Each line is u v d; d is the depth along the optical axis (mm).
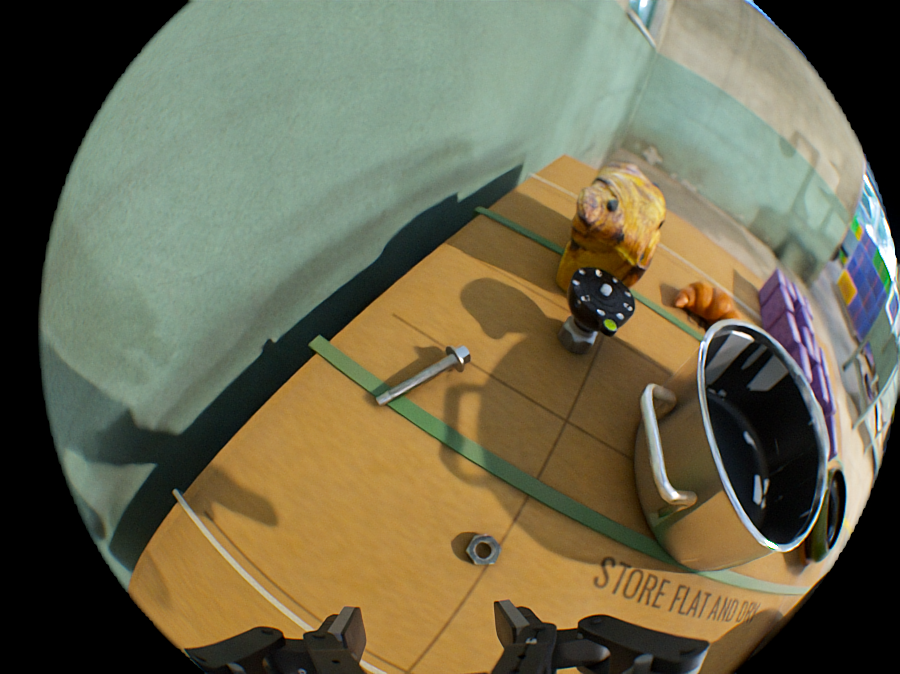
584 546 257
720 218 2379
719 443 343
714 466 197
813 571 193
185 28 82
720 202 2497
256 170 253
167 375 257
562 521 270
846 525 670
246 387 392
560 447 315
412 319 374
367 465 271
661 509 240
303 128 271
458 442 298
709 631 188
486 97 513
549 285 451
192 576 160
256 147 238
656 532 253
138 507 234
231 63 156
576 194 641
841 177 1347
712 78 1813
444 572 228
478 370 351
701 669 145
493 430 314
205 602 148
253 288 330
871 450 1145
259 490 233
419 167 485
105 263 144
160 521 281
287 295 389
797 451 269
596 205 357
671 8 1514
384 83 318
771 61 1215
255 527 213
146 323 212
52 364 87
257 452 252
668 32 1743
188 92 140
